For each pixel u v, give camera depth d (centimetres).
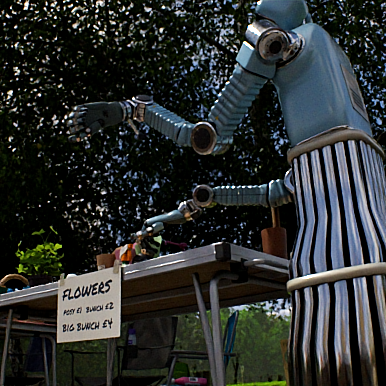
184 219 159.1
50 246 213.0
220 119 141.5
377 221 113.5
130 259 208.9
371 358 99.0
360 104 134.4
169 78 1233.7
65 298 161.0
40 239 648.4
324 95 126.8
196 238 497.8
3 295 187.3
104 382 403.3
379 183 123.1
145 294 186.1
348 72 136.9
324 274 111.9
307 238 120.1
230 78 138.0
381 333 100.9
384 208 121.2
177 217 158.5
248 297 198.3
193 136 146.8
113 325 143.3
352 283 110.1
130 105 159.3
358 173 118.6
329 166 122.7
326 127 124.8
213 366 126.1
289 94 133.7
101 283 151.4
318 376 103.6
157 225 158.7
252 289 184.7
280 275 151.6
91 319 150.4
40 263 203.3
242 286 178.2
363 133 122.4
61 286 163.8
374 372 97.9
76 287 158.7
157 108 159.6
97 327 147.8
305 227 122.5
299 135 129.1
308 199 124.3
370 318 102.7
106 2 653.0
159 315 225.9
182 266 133.1
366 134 123.4
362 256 108.7
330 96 126.0
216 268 149.4
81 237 686.5
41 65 820.7
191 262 131.4
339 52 138.4
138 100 160.7
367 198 120.1
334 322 108.3
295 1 145.2
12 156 391.4
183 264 133.0
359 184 117.7
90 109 155.5
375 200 117.7
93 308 151.1
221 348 123.9
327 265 113.7
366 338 100.7
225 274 134.6
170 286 173.0
